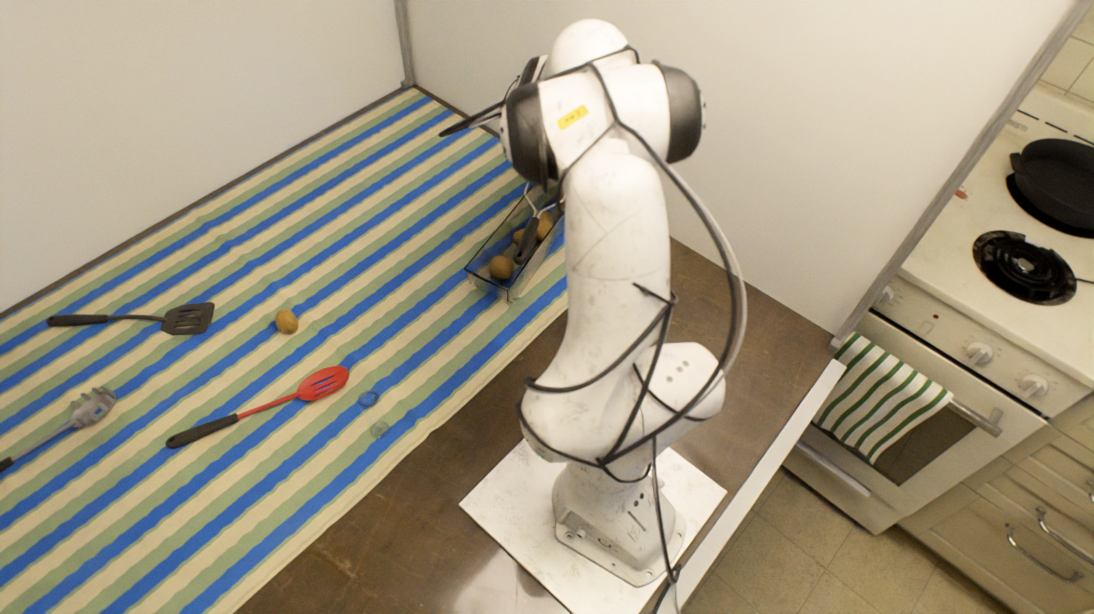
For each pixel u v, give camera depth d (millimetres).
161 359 1176
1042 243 1248
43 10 1016
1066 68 1347
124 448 1066
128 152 1257
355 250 1354
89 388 1134
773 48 978
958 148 877
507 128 643
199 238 1367
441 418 1115
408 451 1076
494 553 976
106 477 1034
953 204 1312
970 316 1154
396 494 1030
